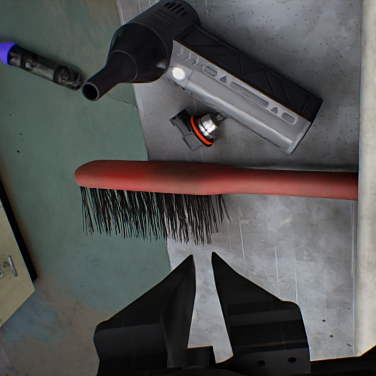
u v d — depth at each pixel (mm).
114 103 1654
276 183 438
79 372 2641
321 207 470
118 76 350
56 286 2324
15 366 2902
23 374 2913
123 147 1734
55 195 2004
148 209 528
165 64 380
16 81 1779
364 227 320
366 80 274
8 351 2843
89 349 2486
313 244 495
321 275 511
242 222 517
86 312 2333
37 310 2497
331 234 481
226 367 206
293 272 524
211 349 215
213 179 459
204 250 559
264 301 215
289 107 381
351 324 528
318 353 569
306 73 411
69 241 2117
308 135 438
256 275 547
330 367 213
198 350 199
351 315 521
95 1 1490
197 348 210
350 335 536
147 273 2019
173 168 491
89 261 2131
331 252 491
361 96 282
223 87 382
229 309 214
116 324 216
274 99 381
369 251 327
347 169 440
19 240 2220
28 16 1616
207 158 494
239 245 535
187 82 390
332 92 411
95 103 1686
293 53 407
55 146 1865
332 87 409
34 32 1638
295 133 380
